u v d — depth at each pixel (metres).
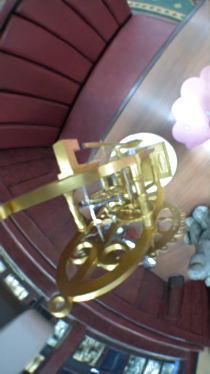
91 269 0.096
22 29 0.183
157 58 0.244
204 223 0.298
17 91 0.397
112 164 0.075
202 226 0.309
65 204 0.560
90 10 0.233
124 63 0.501
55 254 0.366
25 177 0.534
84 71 0.554
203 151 0.291
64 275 0.091
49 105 0.588
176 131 0.290
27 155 0.651
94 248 0.120
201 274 0.138
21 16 0.138
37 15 0.162
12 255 0.311
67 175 0.099
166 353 0.212
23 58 0.306
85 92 0.656
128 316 0.300
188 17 0.122
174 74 0.247
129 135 0.374
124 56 0.482
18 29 0.174
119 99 0.596
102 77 0.581
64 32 0.291
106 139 0.410
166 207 0.193
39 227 0.411
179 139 0.279
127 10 0.284
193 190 0.338
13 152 0.600
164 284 0.481
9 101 0.400
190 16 0.116
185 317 0.356
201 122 0.261
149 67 0.267
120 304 0.329
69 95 0.631
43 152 0.760
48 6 0.146
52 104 0.600
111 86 0.584
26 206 0.054
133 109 0.339
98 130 0.711
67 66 0.463
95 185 0.490
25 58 0.306
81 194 0.536
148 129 0.343
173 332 0.277
